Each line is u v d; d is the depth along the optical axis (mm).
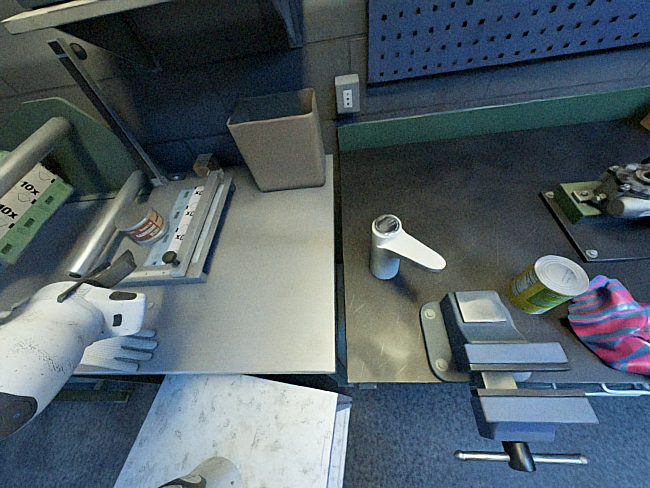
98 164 812
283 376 1292
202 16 570
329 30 589
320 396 563
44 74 675
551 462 321
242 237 712
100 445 1235
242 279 632
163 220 694
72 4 387
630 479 924
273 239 691
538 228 570
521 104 702
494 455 332
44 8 411
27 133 719
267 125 607
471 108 720
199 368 522
